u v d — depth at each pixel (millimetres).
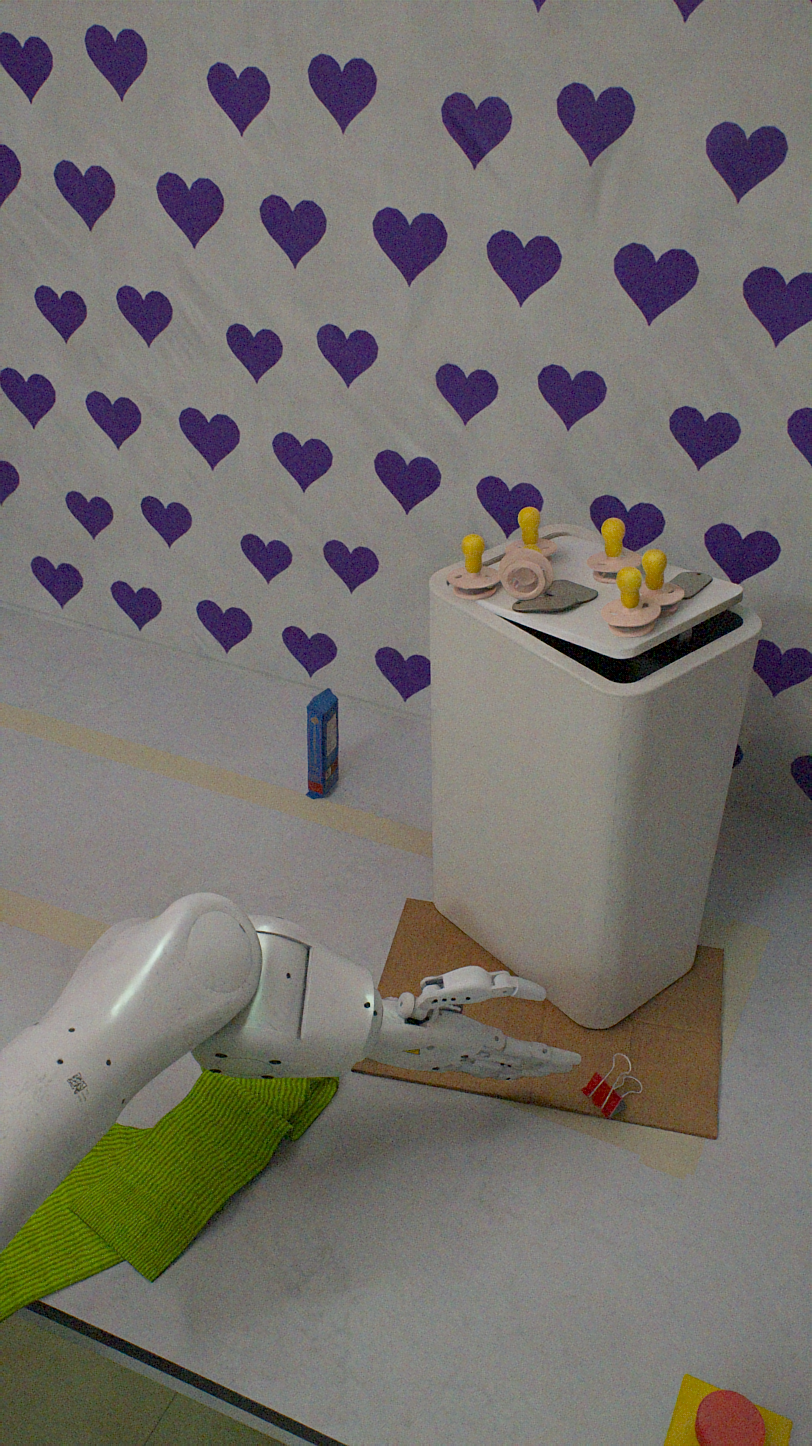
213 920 926
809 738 1375
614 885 1096
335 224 1306
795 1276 1019
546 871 1139
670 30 1107
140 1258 1012
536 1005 1218
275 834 1408
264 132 1290
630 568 991
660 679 1006
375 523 1459
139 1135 1100
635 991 1194
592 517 1349
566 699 1028
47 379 1543
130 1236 1022
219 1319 983
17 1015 1207
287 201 1315
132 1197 1045
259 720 1571
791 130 1107
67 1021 855
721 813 1157
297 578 1540
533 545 1089
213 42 1268
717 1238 1042
